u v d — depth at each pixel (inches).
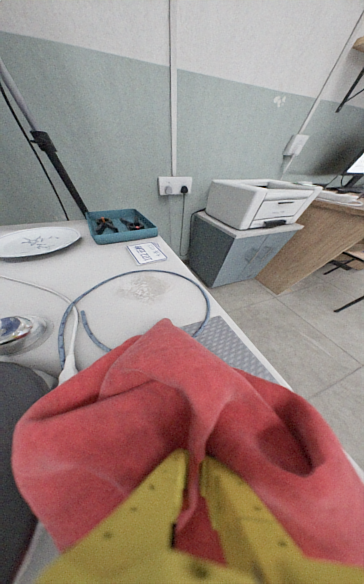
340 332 34.09
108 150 21.36
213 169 28.35
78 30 13.79
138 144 21.86
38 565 2.60
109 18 13.78
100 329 6.12
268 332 33.56
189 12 14.75
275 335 33.04
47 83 15.51
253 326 34.65
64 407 3.24
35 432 2.30
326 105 25.38
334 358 29.54
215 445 2.57
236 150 26.82
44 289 7.69
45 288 7.69
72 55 14.69
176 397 3.58
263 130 25.52
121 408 2.87
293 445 2.59
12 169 19.91
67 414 2.57
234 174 30.55
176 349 3.64
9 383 3.50
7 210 23.49
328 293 44.12
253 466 2.09
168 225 36.15
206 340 5.86
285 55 19.14
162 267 9.66
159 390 3.57
